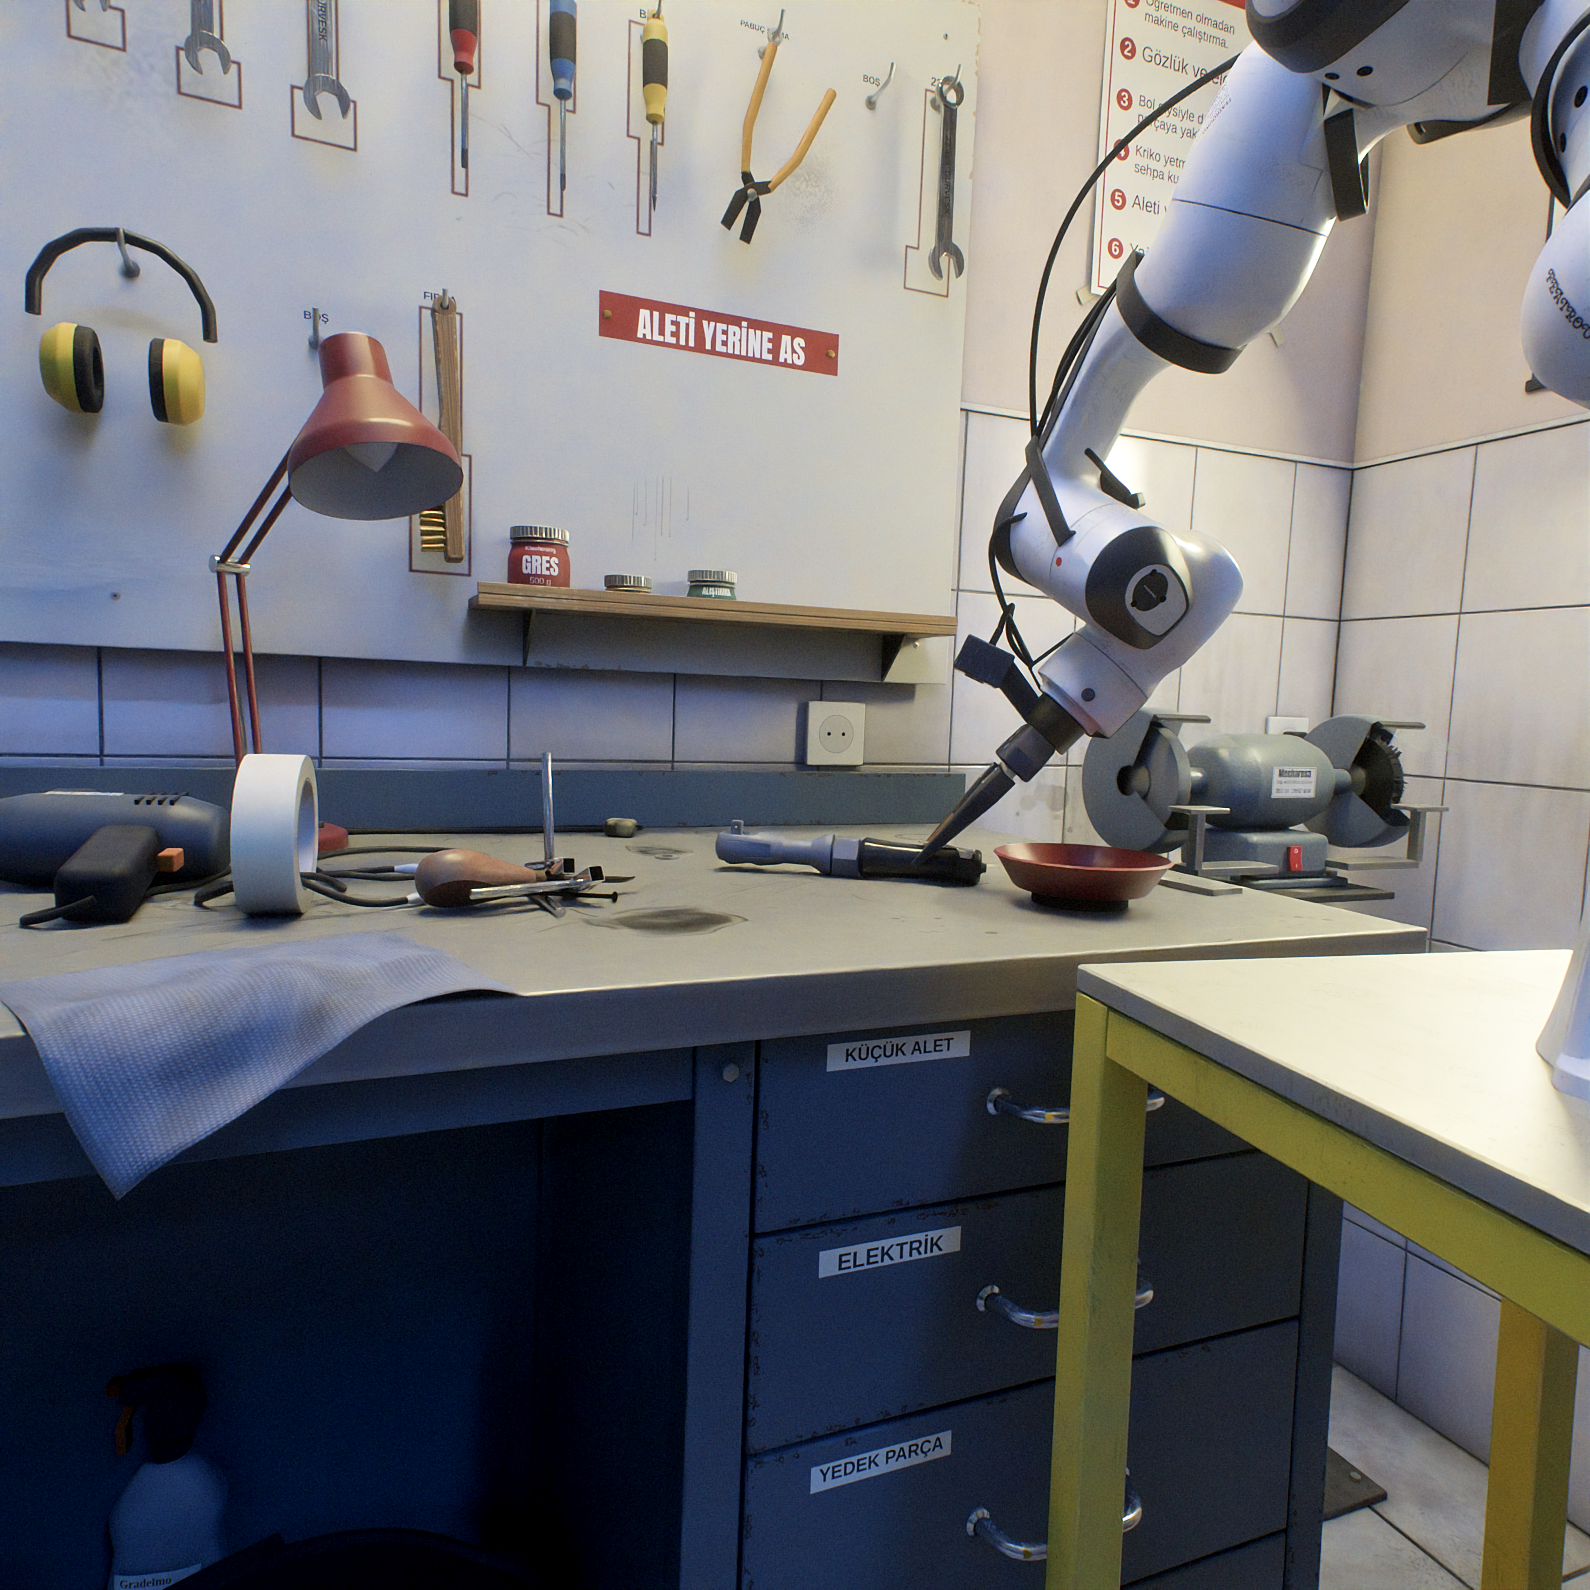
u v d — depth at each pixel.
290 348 1.108
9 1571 1.029
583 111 1.198
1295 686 1.738
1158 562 0.847
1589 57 0.505
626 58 1.211
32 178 1.015
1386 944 0.852
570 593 1.156
